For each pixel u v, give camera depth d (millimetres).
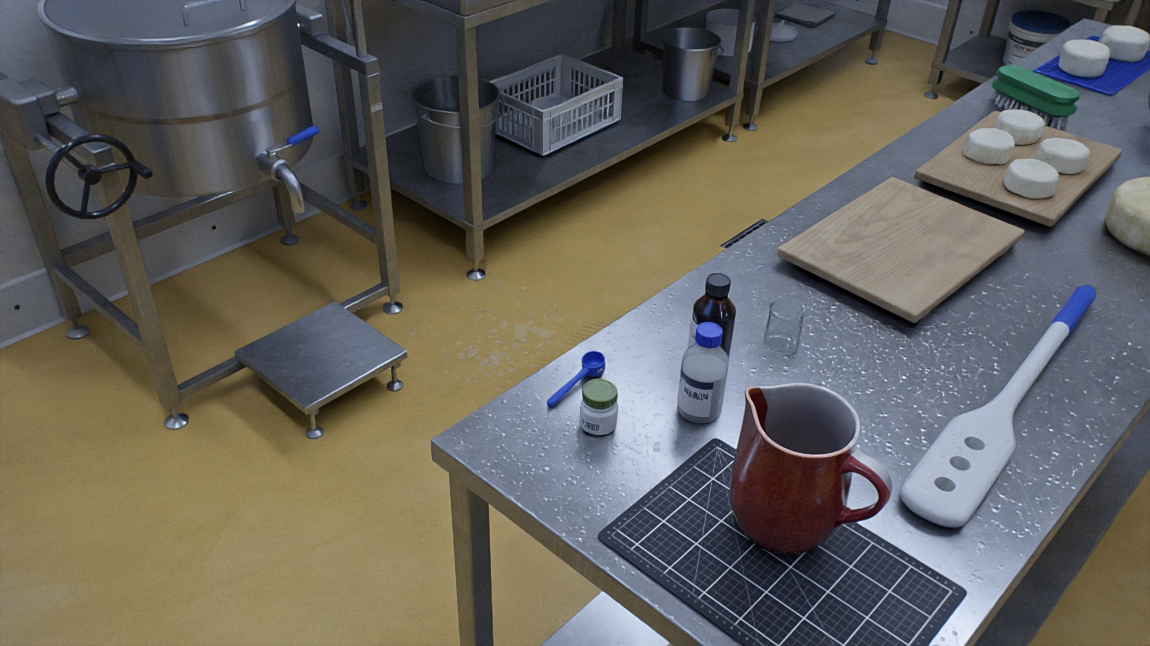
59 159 2028
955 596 1158
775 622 1121
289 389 2548
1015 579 1186
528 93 3654
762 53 3870
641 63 4072
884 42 4848
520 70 3567
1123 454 2282
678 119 3674
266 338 2710
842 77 4508
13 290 2809
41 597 2184
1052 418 1410
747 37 3739
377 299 2954
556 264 3257
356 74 3373
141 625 2133
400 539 2332
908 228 1746
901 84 4462
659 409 1400
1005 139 1942
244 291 3090
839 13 4579
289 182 2364
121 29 2215
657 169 3785
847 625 1121
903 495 1261
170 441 2567
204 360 2824
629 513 1242
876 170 1973
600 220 3481
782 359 1496
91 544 2300
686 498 1265
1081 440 1376
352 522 2369
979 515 1262
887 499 1105
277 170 2377
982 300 1632
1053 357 1519
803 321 1573
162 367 2491
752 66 3926
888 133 4075
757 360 1493
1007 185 1856
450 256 3276
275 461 2520
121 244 2268
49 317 2920
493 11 2715
